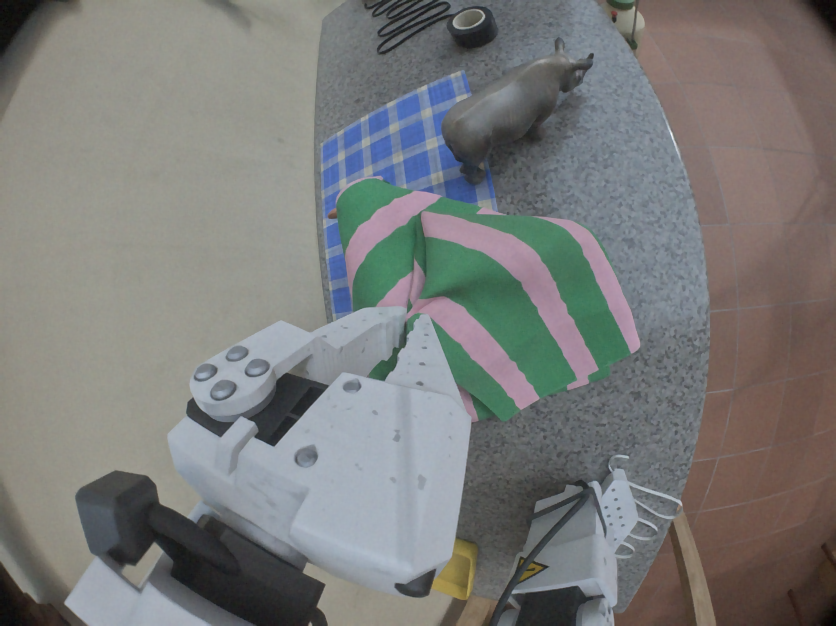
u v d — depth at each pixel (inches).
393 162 8.39
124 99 3.01
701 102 17.57
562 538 4.20
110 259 3.91
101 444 3.21
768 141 12.49
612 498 5.69
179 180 5.53
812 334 12.71
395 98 8.09
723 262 21.58
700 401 4.81
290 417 2.08
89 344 3.37
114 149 3.34
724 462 21.96
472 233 4.61
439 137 7.47
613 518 5.65
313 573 8.10
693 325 4.86
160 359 5.24
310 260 10.62
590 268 5.19
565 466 6.94
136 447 4.11
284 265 9.45
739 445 20.65
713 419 23.56
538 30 5.18
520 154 6.51
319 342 2.77
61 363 2.57
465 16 5.61
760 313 18.82
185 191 5.79
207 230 6.64
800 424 13.43
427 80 7.39
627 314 5.40
